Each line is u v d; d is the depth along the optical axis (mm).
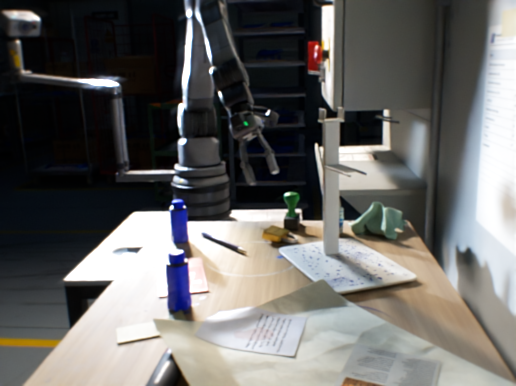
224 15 1061
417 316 632
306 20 9377
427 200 1070
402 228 944
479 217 829
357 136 6052
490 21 772
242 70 975
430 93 1096
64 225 4128
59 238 3811
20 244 3704
